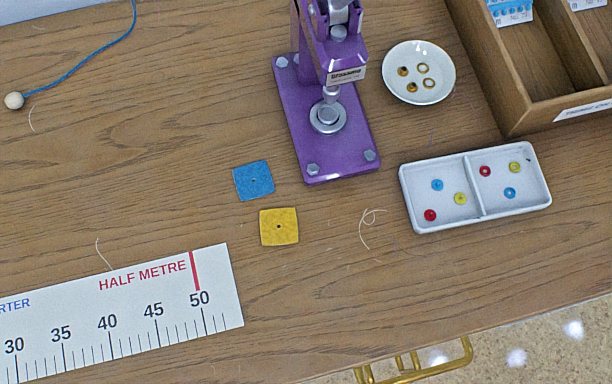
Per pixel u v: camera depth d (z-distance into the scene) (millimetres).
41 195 619
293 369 559
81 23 699
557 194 626
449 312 580
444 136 649
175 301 579
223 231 607
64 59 681
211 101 662
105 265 593
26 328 568
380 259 598
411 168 627
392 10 710
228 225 610
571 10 641
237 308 578
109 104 660
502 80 616
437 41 694
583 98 586
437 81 670
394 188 626
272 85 670
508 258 600
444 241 606
